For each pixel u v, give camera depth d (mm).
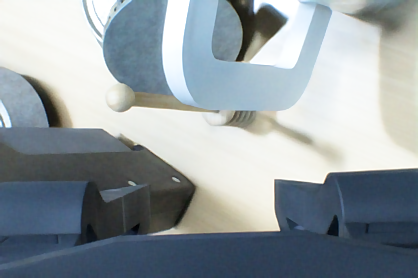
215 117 390
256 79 300
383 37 371
